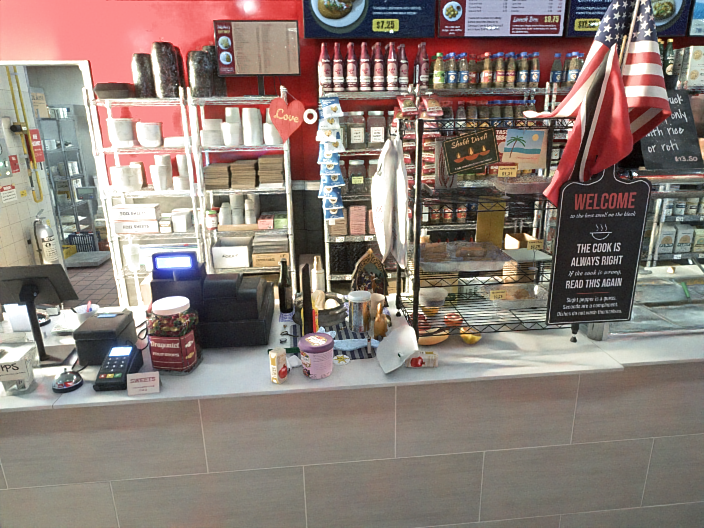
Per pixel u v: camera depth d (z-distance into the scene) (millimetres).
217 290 1644
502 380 1570
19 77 4126
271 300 1922
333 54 3013
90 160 8124
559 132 3384
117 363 1480
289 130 3029
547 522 1766
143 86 3009
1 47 3088
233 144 3082
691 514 1822
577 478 1719
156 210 3183
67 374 1447
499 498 1712
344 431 1570
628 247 1571
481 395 1579
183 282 1617
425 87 3172
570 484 1724
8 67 3891
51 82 8239
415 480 1654
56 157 7785
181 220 3196
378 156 3514
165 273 1631
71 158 7811
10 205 3924
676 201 3510
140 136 3025
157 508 1588
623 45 1386
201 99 2950
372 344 1679
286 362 1573
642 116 1540
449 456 1638
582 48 3428
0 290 1573
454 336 1757
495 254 1749
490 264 1627
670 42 3181
